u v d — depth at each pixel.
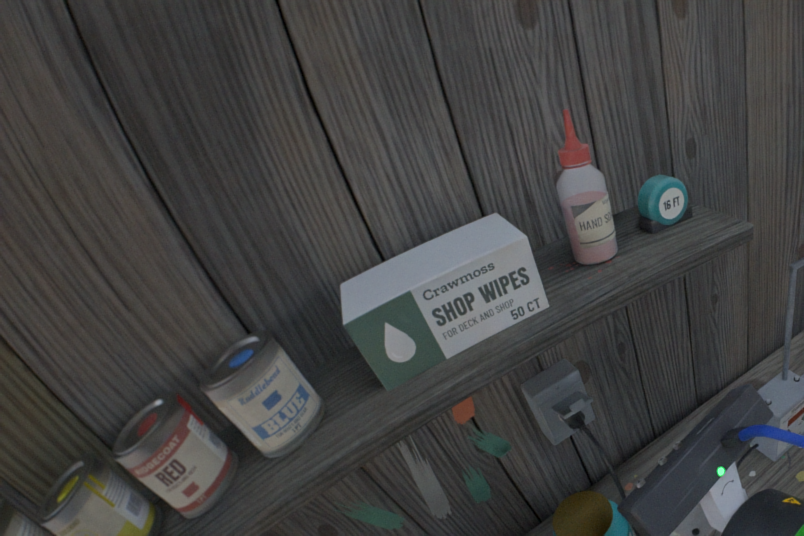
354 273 0.441
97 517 0.215
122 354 0.269
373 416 0.383
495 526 0.818
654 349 0.899
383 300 0.363
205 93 0.239
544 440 0.806
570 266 0.553
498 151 0.493
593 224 0.510
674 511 0.266
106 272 0.231
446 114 0.425
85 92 0.153
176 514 0.298
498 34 0.411
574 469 0.906
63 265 0.194
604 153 0.600
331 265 0.416
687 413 1.101
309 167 0.349
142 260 0.257
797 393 0.887
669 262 0.540
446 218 0.492
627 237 0.600
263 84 0.275
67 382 0.226
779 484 0.914
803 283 1.179
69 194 0.177
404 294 0.371
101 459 0.274
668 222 0.602
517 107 0.478
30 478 0.205
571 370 0.717
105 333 0.248
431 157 0.440
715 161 0.751
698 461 0.281
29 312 0.177
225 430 0.382
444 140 0.440
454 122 0.440
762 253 0.987
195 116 0.242
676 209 0.599
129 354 0.275
